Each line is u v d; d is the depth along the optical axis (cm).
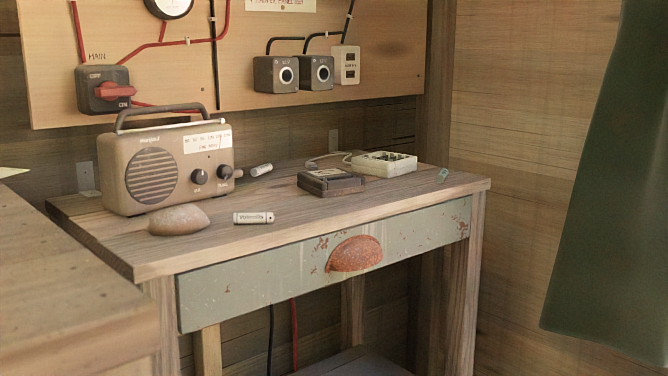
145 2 87.8
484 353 139.6
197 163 81.5
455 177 99.0
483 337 139.1
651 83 93.1
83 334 36.0
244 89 102.3
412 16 125.2
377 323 144.8
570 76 112.9
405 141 138.9
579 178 99.6
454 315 104.3
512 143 125.0
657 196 91.2
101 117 87.4
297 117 117.2
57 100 83.0
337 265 78.2
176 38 92.6
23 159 86.4
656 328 93.2
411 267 147.9
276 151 115.5
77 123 85.4
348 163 106.3
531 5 116.6
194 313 66.8
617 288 99.2
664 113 91.8
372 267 84.6
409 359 153.7
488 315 136.9
